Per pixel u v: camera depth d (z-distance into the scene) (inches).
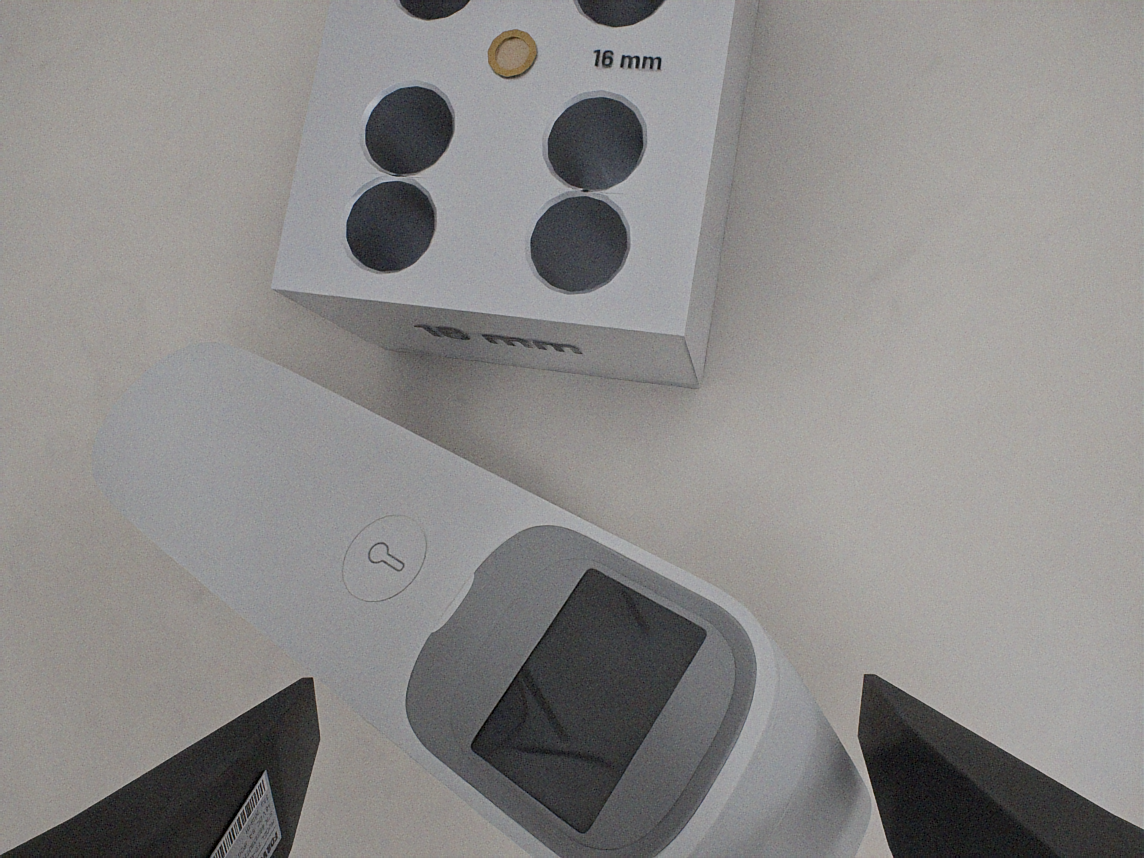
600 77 6.01
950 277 7.32
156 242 8.85
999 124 7.40
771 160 7.74
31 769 8.36
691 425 7.57
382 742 7.73
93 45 9.32
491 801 3.98
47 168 9.23
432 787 7.60
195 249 8.75
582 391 7.80
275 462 5.64
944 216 7.39
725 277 7.69
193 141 8.92
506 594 4.58
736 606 4.09
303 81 8.76
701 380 7.49
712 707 3.92
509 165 6.05
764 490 7.39
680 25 5.95
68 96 9.30
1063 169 7.26
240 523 5.45
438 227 6.09
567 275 7.06
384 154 6.67
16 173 9.30
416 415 8.07
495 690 4.32
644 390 7.69
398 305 6.16
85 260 8.99
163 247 8.82
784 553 7.29
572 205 6.11
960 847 3.68
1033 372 7.10
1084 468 6.93
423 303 6.04
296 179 6.36
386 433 5.44
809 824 4.23
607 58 6.00
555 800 3.94
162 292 8.76
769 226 7.67
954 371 7.22
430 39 6.30
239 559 5.29
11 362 9.00
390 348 8.05
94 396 8.75
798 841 4.19
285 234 6.32
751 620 4.03
